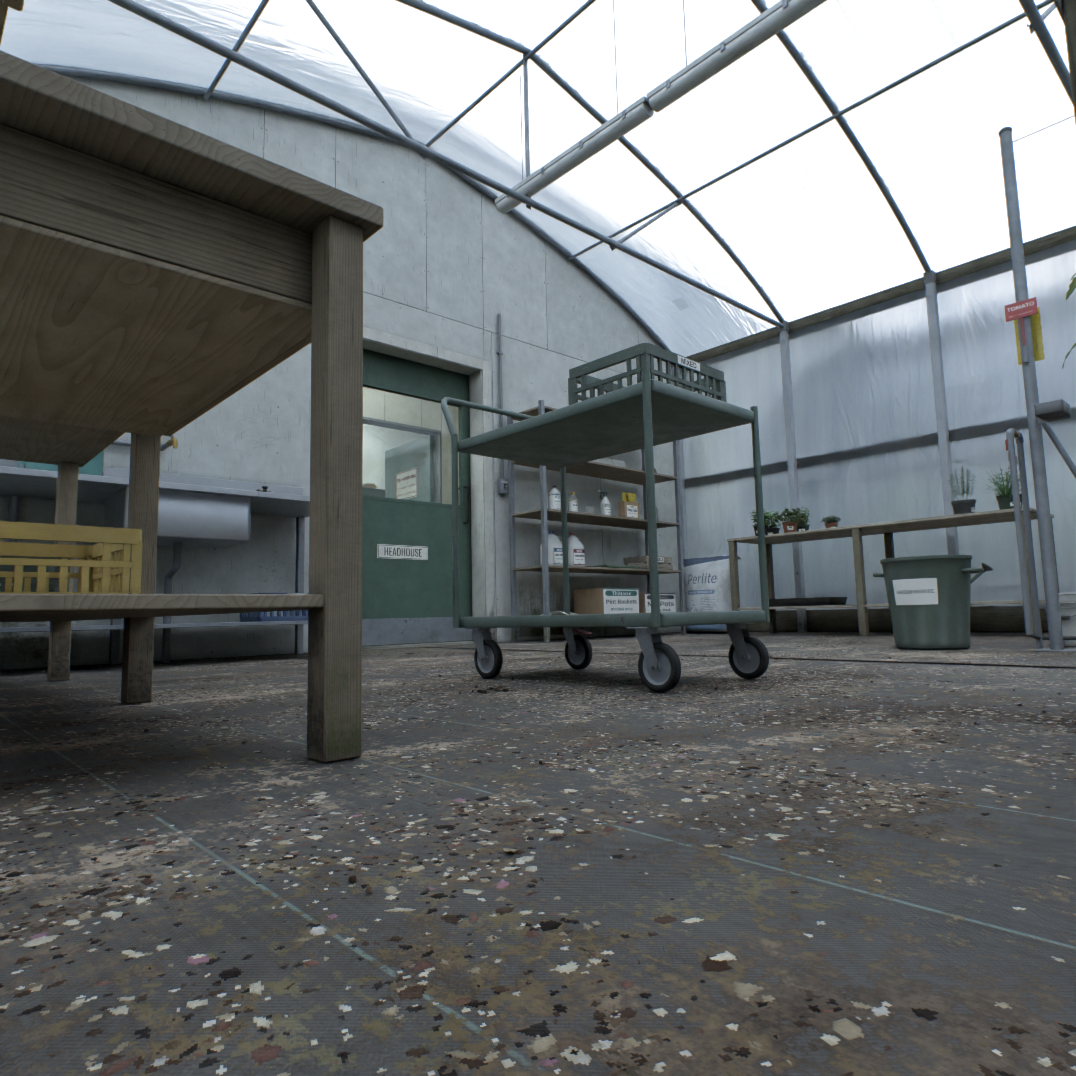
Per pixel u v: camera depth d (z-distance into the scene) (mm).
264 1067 331
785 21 3153
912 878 542
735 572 5812
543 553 5256
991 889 517
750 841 637
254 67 3245
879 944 437
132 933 477
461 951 441
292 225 1138
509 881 555
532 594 5728
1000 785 812
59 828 729
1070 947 428
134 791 882
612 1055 334
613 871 571
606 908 500
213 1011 380
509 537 5553
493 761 1012
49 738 1312
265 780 926
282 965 428
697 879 550
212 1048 347
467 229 5634
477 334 5600
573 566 5435
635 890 531
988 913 477
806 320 6299
